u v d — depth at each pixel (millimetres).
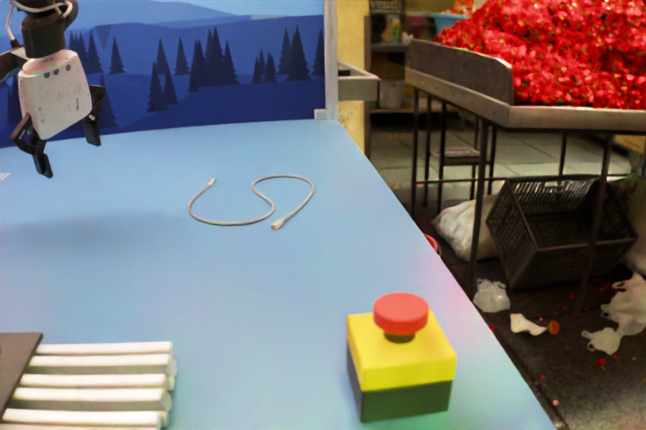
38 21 545
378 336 378
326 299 532
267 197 816
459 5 2378
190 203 786
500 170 3578
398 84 4470
